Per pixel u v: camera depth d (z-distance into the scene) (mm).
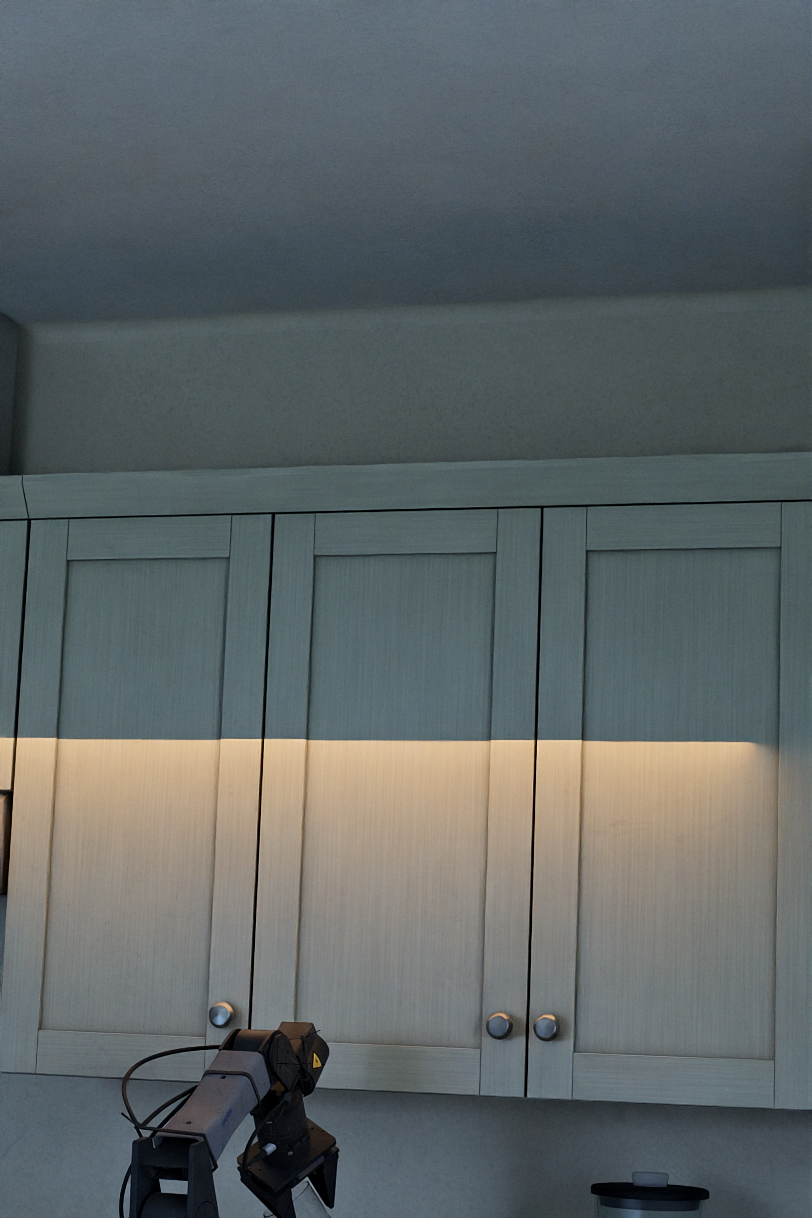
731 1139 3261
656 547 3082
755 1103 2927
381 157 2960
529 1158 3333
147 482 3269
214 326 3684
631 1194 3041
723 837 3002
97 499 3299
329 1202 2941
